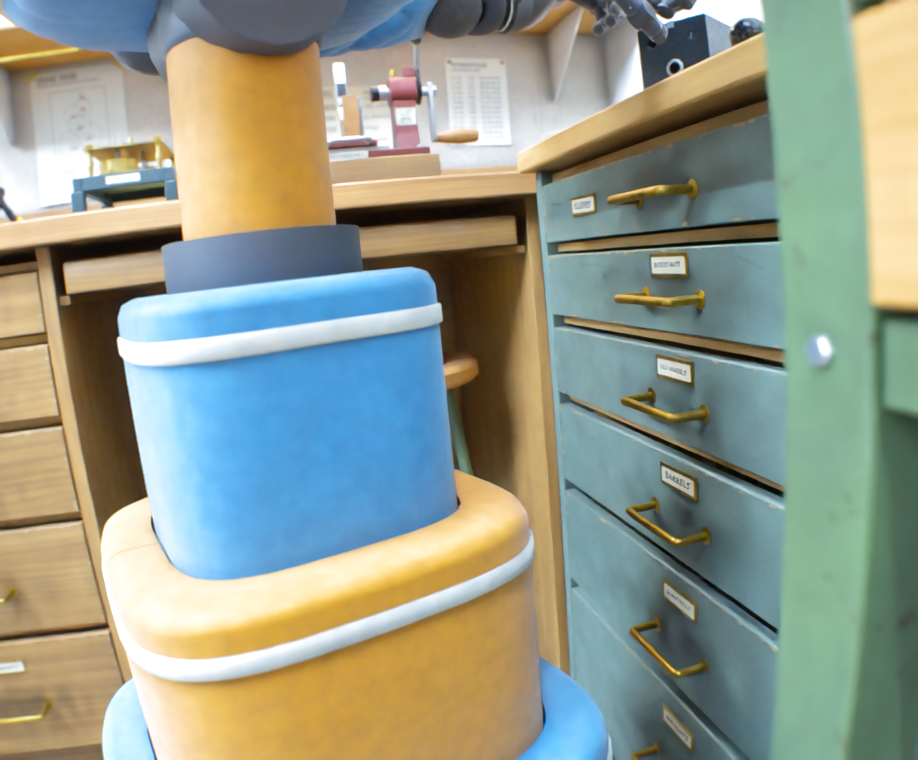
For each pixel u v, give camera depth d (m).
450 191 0.985
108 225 0.879
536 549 1.219
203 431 0.352
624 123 0.648
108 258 0.910
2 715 0.950
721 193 0.555
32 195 1.389
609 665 0.924
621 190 0.726
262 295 0.357
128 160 0.974
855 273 0.181
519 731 0.432
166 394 0.352
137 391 0.388
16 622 0.940
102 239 0.926
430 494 0.423
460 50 1.573
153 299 0.360
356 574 0.363
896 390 0.176
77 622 0.964
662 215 0.653
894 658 0.199
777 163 0.205
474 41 1.578
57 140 1.385
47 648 0.956
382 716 0.369
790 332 0.212
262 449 0.362
